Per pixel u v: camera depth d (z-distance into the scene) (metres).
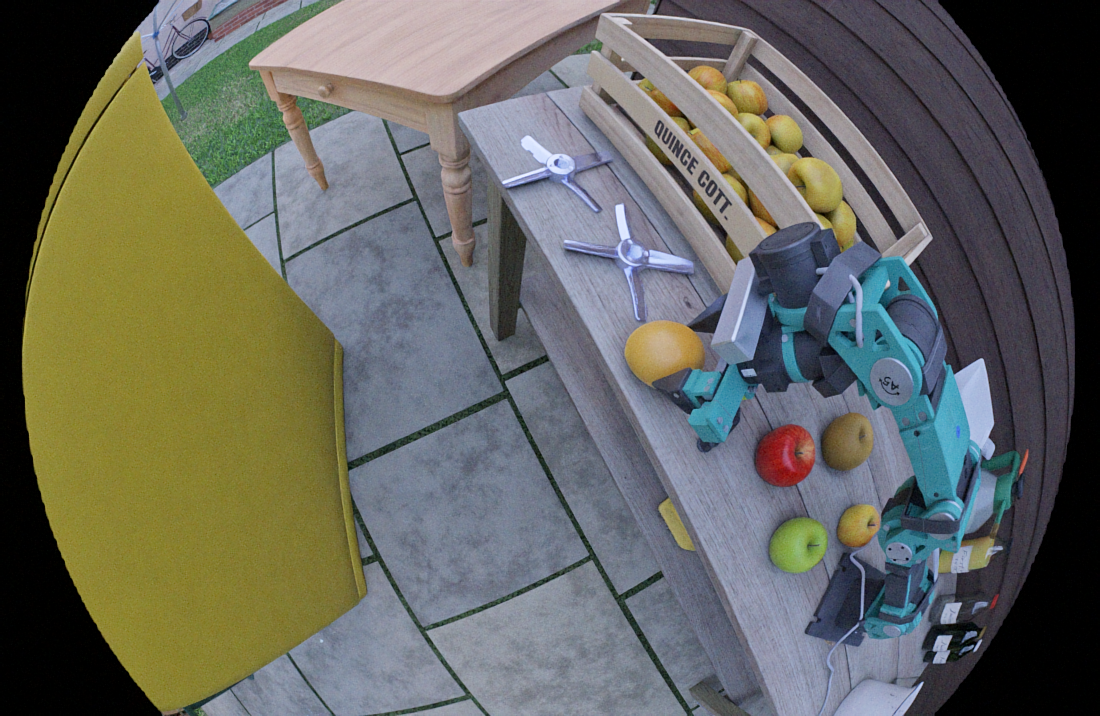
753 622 0.367
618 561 1.118
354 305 1.264
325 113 1.537
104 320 0.212
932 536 0.174
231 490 0.486
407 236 1.361
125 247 0.244
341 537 0.923
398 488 1.113
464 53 0.657
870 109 0.420
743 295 0.283
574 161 0.506
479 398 1.223
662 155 0.513
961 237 0.352
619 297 0.471
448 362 1.245
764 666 0.345
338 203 1.378
